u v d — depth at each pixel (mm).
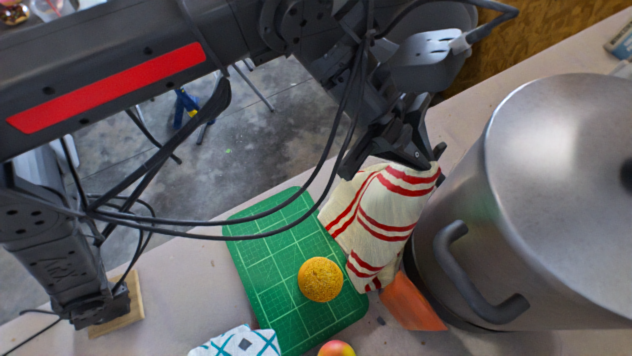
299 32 231
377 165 631
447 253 299
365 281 514
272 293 543
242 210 611
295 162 1698
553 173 258
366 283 518
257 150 1734
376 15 268
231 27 213
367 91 295
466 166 334
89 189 1640
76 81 190
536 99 300
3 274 1454
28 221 236
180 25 197
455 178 363
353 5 256
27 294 1415
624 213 238
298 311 530
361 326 523
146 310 536
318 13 231
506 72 763
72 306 406
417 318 376
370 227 477
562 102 293
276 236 587
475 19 1335
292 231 591
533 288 273
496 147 281
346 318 525
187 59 217
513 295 287
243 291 548
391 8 269
